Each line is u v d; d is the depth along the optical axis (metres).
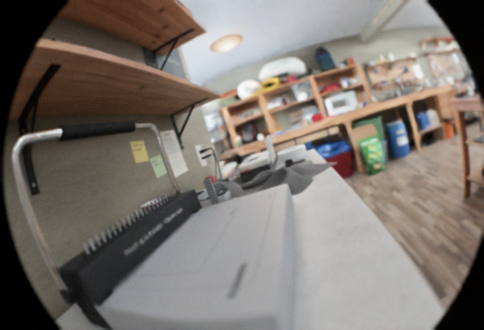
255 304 0.147
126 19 0.586
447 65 2.899
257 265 0.204
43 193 0.309
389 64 3.305
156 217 0.358
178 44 0.980
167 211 0.395
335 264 0.238
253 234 0.282
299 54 3.690
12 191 0.225
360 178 3.027
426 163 2.356
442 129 2.774
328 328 0.147
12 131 0.239
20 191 0.155
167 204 0.443
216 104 4.181
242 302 0.154
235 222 0.351
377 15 2.327
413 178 2.170
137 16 0.603
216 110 4.204
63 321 0.208
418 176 2.144
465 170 1.165
